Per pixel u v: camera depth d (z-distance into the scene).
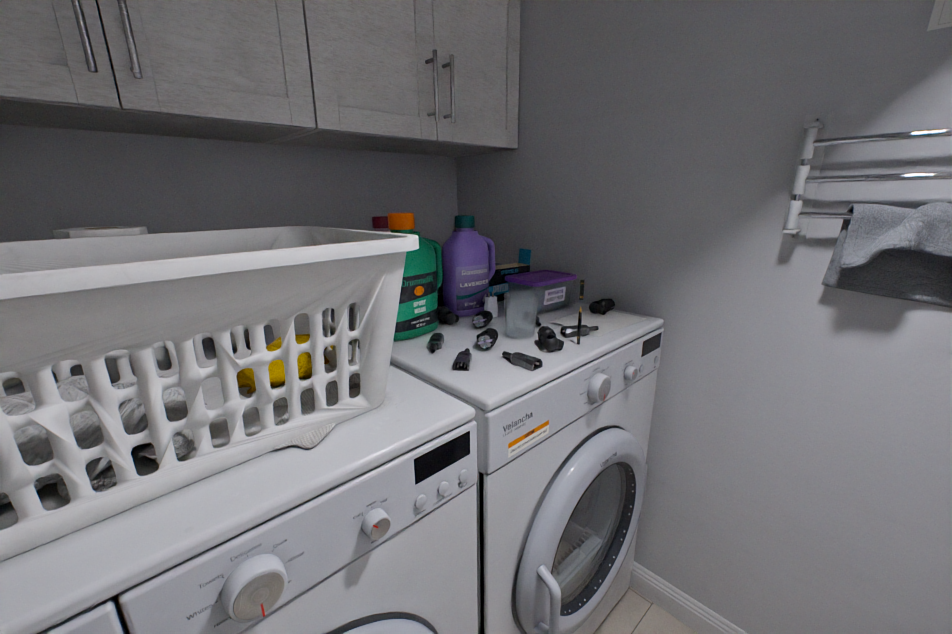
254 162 1.170
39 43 0.652
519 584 0.851
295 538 0.486
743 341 1.034
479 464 0.732
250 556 0.453
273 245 0.848
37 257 0.617
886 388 0.857
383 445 0.565
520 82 1.356
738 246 0.999
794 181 0.861
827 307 0.900
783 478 1.031
